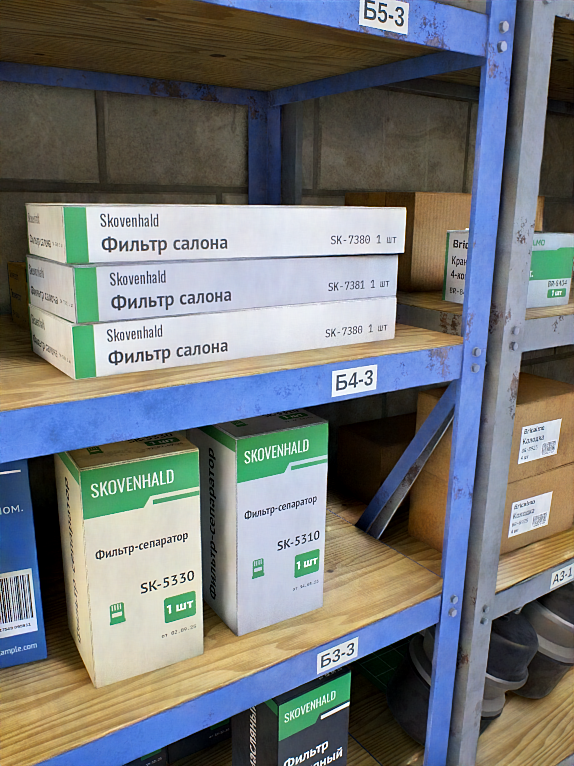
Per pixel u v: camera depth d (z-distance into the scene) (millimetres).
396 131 1320
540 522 1124
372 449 1225
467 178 1461
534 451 1069
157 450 699
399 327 911
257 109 1132
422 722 1188
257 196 1170
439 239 1120
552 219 1652
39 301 686
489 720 1196
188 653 763
